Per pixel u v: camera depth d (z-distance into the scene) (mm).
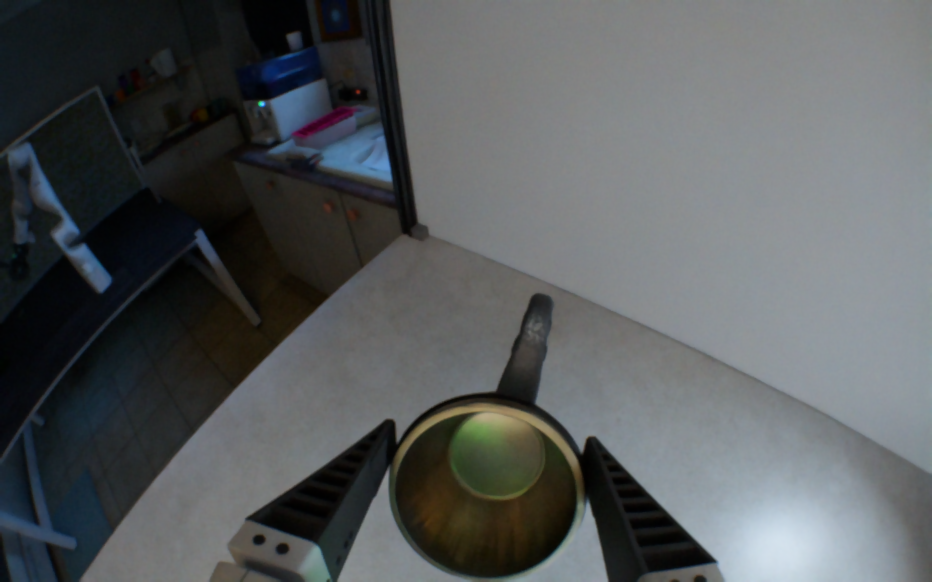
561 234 558
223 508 369
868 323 300
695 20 242
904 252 218
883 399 325
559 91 393
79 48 940
